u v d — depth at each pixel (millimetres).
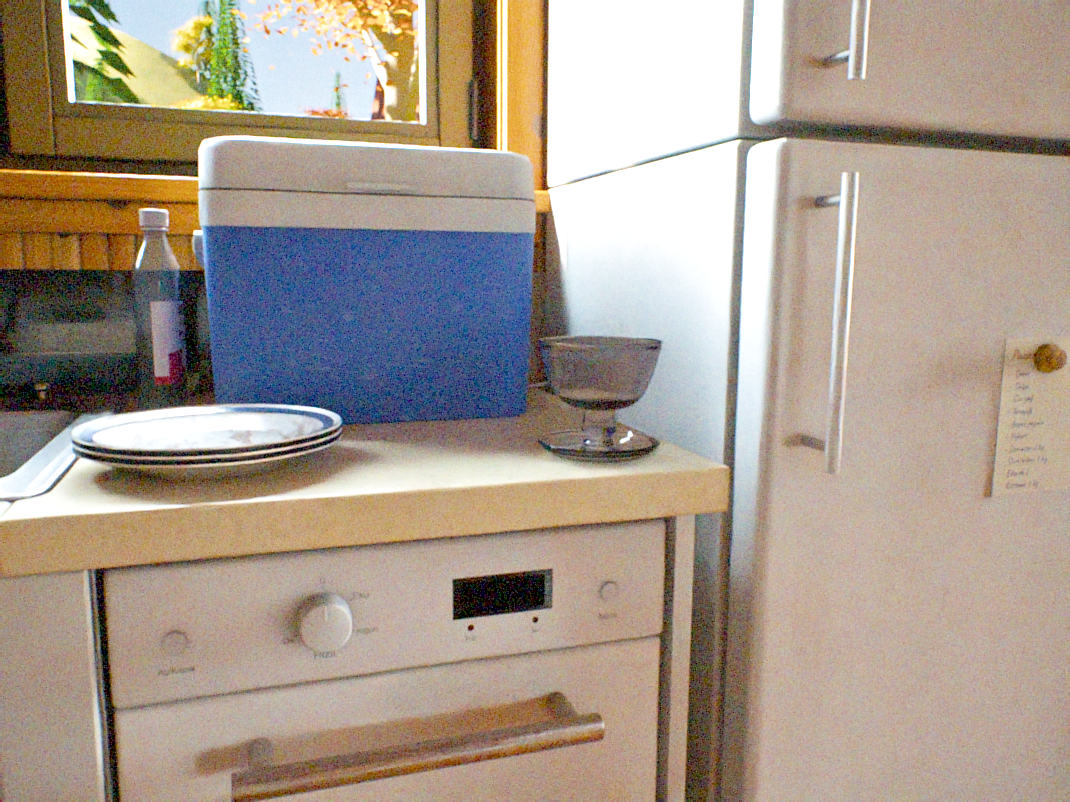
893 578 793
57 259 1073
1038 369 808
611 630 735
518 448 794
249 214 837
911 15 711
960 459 798
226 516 602
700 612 846
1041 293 799
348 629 638
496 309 934
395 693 685
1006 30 743
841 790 811
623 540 725
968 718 850
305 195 851
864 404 754
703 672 845
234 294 848
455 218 901
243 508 604
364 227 873
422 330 912
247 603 634
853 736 806
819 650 778
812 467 746
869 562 782
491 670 709
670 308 880
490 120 1265
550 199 1211
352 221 869
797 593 761
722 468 725
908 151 732
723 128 770
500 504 665
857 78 657
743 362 754
